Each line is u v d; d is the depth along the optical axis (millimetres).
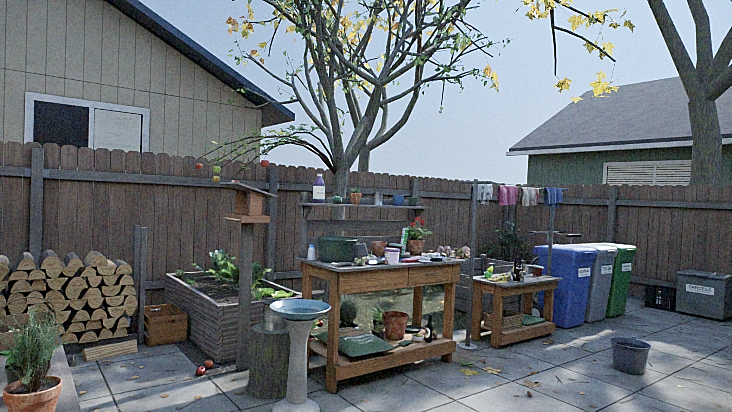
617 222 7199
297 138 4869
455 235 7961
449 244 7878
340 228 3719
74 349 3665
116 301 3812
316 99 5658
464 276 5509
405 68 4872
